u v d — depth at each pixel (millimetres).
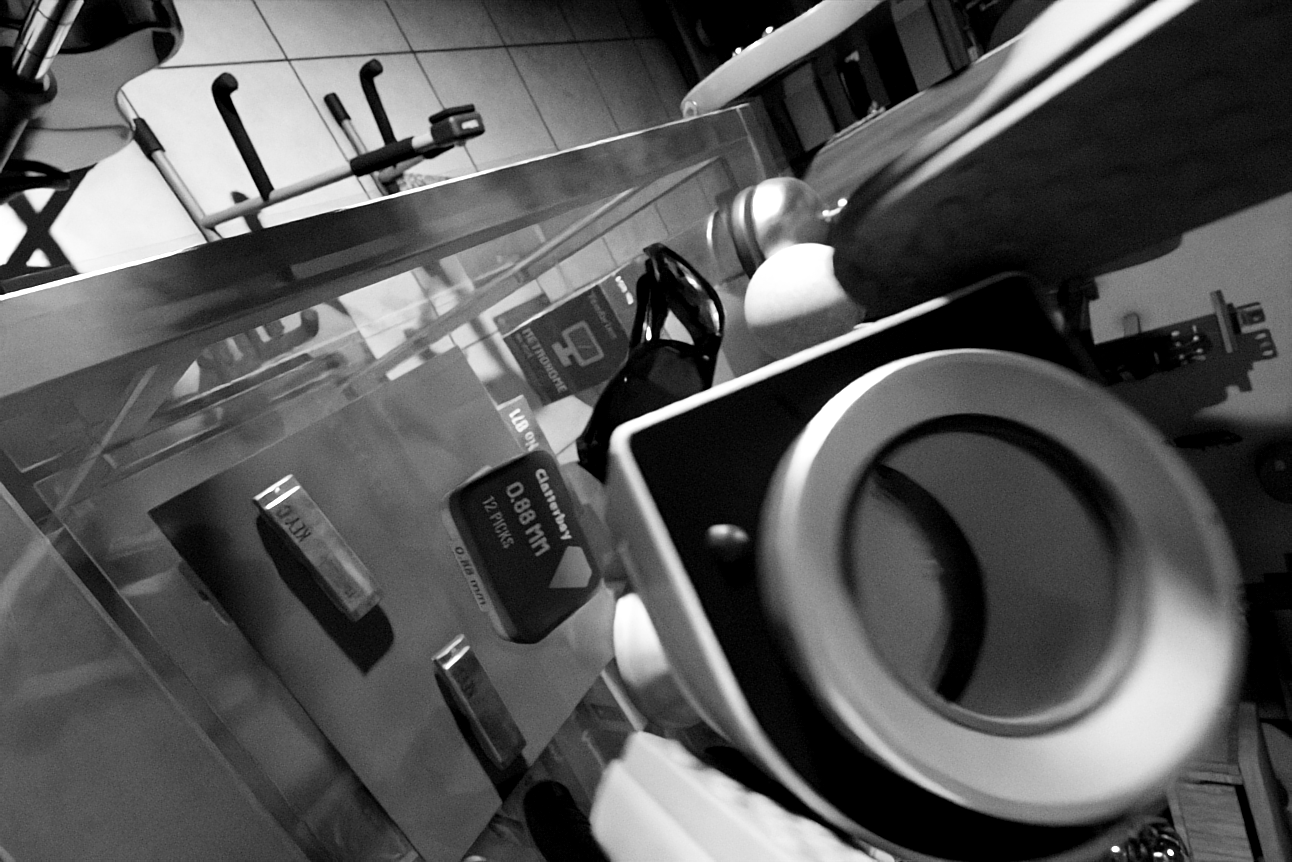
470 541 217
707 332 290
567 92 1744
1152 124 52
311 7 1242
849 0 758
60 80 555
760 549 58
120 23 506
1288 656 2480
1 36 471
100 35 514
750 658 56
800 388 63
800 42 797
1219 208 55
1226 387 2183
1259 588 2148
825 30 787
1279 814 1628
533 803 220
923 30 2165
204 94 1068
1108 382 2233
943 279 76
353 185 1229
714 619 56
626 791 57
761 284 371
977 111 62
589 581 246
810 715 54
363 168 901
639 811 53
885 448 57
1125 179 56
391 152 881
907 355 65
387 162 892
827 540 53
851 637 51
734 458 61
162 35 528
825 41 793
